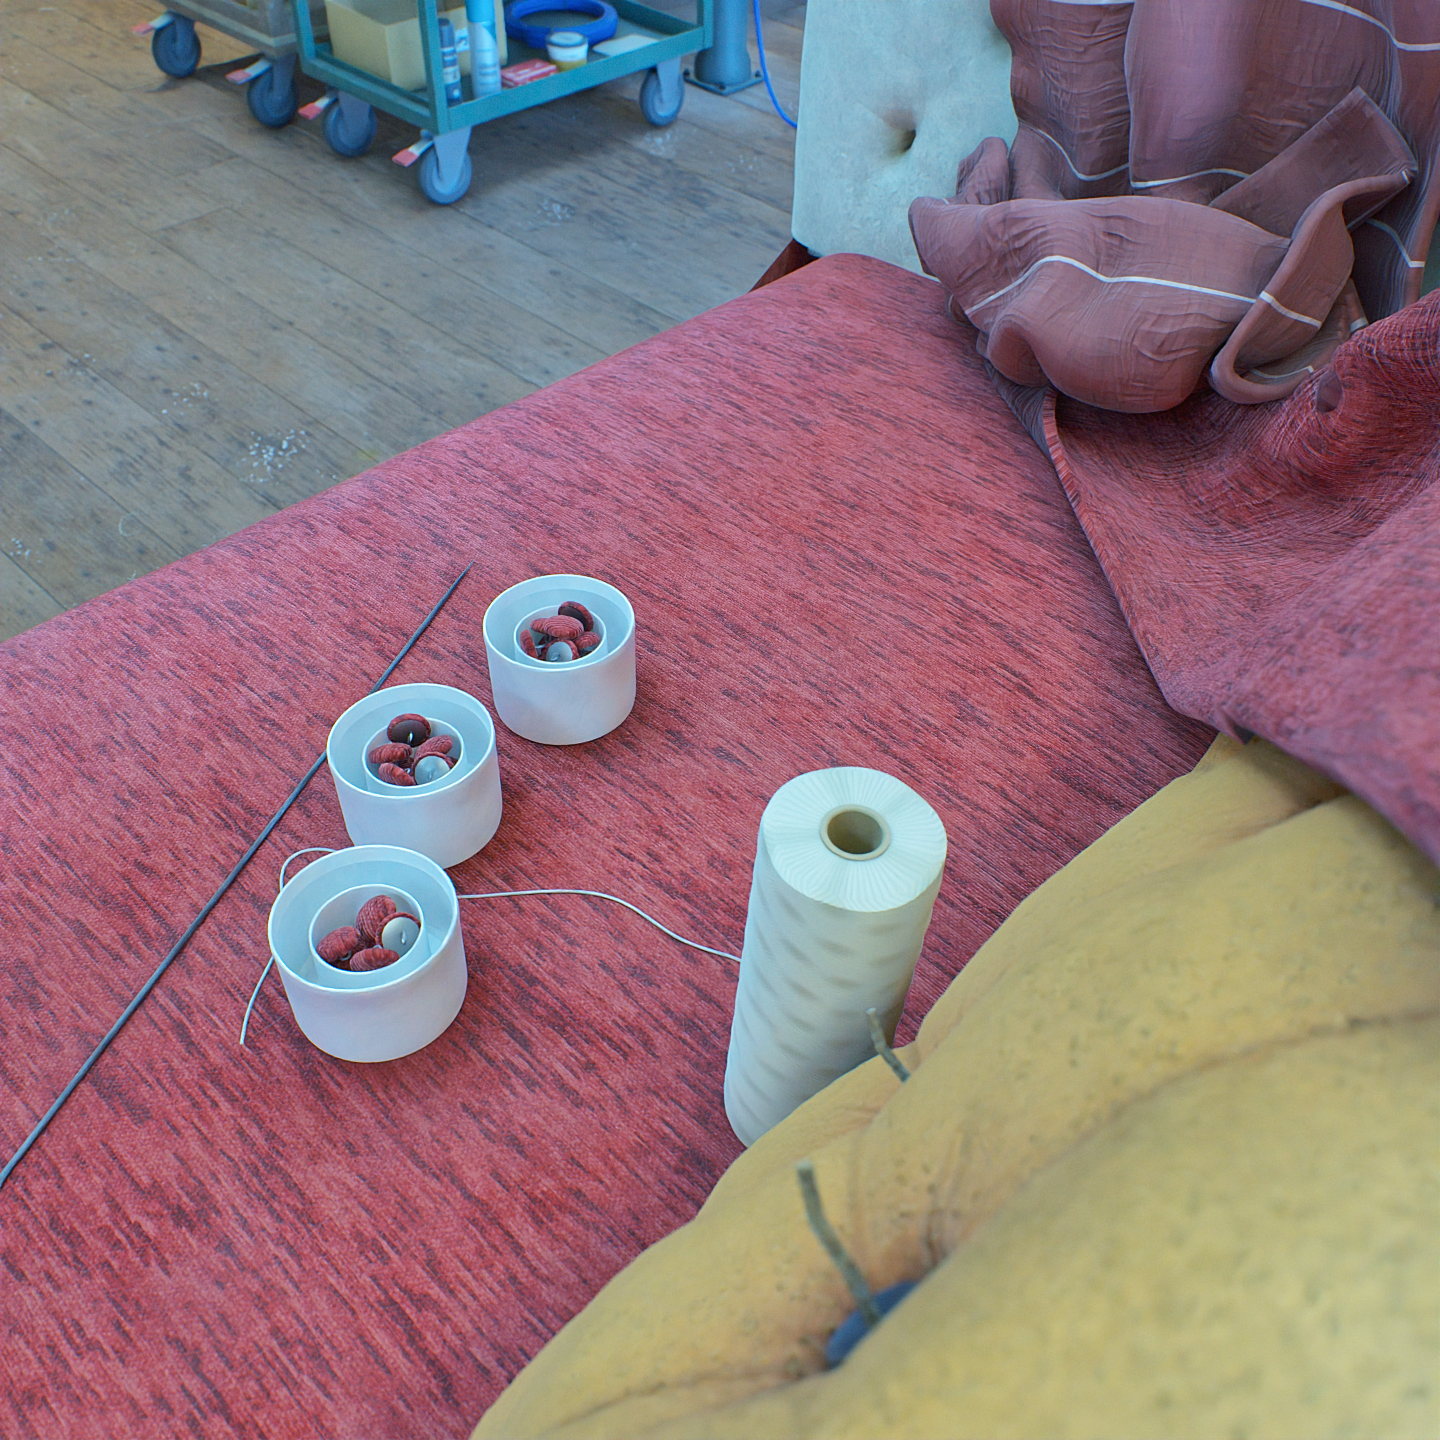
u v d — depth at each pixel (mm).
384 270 2691
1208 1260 142
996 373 917
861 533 805
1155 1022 207
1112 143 871
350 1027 533
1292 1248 138
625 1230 510
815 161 1073
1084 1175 175
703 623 743
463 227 2829
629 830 641
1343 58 770
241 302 2589
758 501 826
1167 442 858
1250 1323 134
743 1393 212
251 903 606
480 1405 467
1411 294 750
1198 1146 164
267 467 2212
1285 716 309
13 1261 491
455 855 618
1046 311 812
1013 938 357
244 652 726
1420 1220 137
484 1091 545
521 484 839
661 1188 522
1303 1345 129
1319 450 736
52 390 2359
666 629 739
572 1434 218
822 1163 273
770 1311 233
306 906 567
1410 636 277
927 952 603
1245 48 784
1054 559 793
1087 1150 186
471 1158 526
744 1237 259
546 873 622
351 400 2357
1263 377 787
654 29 3182
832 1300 230
